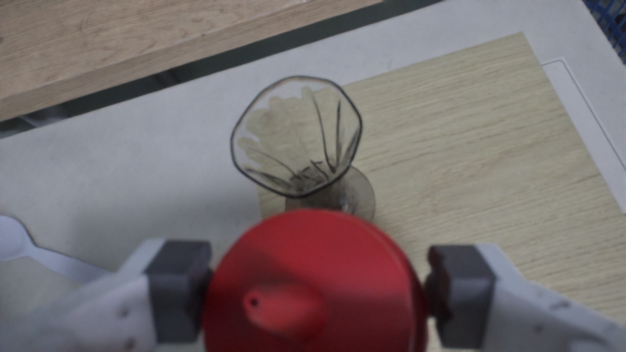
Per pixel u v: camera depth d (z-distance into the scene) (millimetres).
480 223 254
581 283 231
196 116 330
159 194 310
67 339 62
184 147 321
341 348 80
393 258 85
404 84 299
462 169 268
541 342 71
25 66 506
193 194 304
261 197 289
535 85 279
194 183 308
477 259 86
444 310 86
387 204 269
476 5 315
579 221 243
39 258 301
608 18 1181
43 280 303
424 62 303
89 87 510
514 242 246
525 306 73
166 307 83
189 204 302
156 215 304
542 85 278
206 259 94
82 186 327
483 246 91
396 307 81
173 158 319
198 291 91
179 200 305
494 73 288
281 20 476
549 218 247
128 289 77
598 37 286
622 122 262
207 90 337
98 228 310
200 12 482
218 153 313
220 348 85
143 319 81
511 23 304
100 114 350
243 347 84
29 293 301
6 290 306
